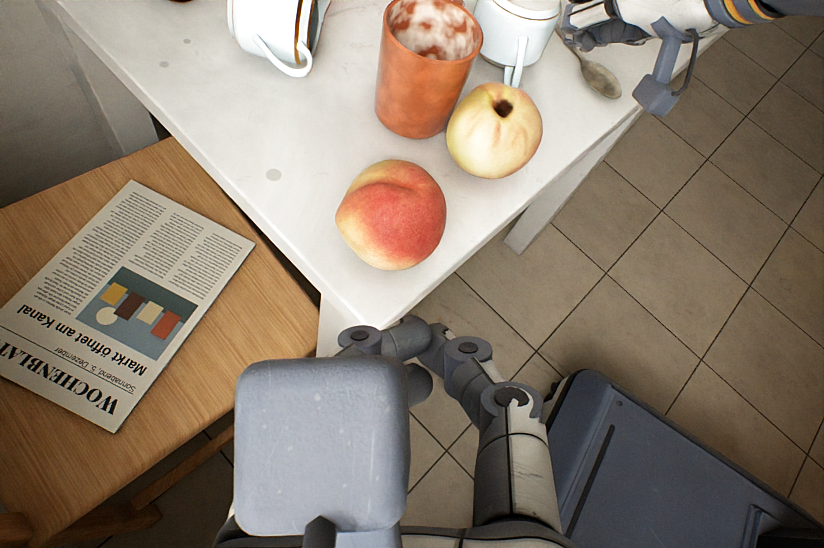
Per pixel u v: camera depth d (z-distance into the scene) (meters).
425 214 0.341
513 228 1.275
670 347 1.306
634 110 0.567
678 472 0.880
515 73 0.485
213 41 0.461
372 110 0.465
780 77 1.977
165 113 0.417
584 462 0.853
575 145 0.501
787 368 1.356
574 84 0.543
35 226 0.641
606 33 0.427
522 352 1.209
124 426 0.562
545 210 1.154
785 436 1.260
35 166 0.785
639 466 0.870
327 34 0.497
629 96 0.554
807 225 1.627
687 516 0.848
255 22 0.407
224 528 0.108
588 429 0.886
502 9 0.462
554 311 1.279
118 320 0.605
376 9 0.529
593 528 0.807
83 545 0.866
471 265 1.288
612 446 0.876
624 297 1.345
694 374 1.285
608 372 1.235
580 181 1.032
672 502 0.854
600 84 0.549
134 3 0.461
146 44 0.443
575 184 1.045
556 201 1.113
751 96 1.879
